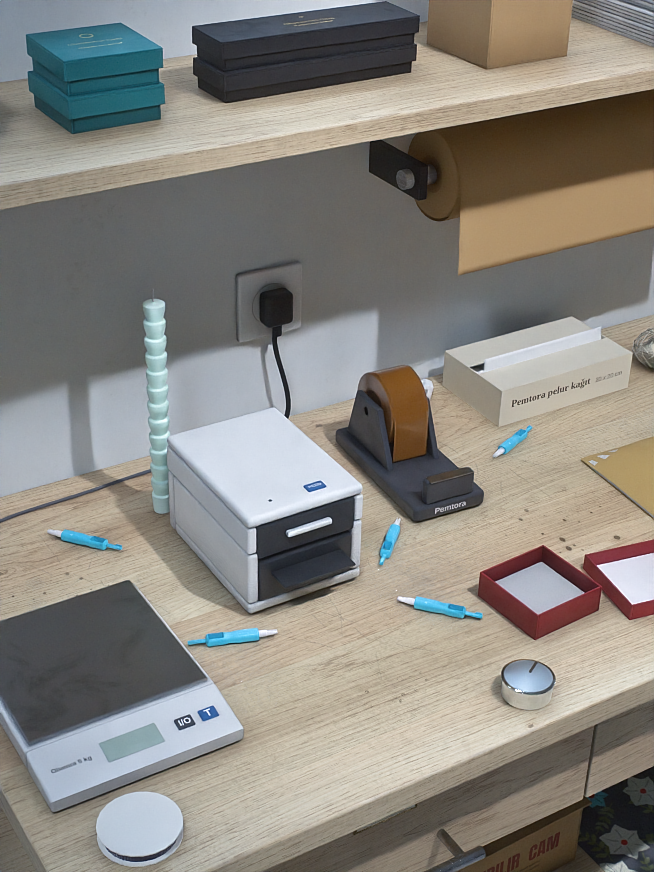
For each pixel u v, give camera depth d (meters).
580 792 1.426
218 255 1.597
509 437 1.719
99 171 1.181
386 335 1.782
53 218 1.470
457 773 1.249
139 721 1.243
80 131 1.249
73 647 1.317
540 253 1.650
